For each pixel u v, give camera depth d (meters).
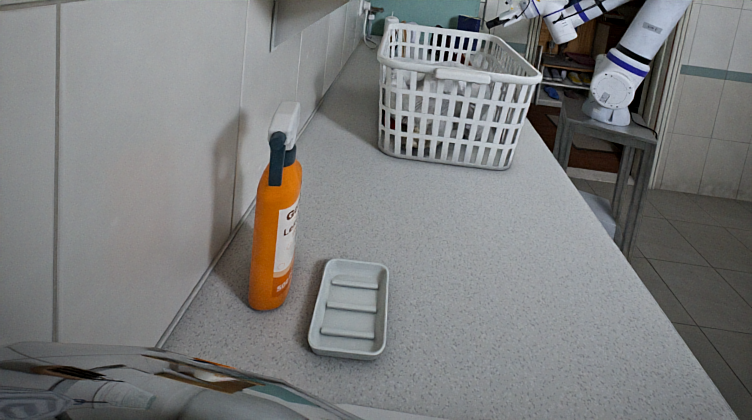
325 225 0.554
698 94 2.326
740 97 2.318
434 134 0.747
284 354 0.373
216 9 0.398
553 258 0.545
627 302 0.486
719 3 2.256
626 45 1.447
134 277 0.319
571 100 1.855
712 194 2.398
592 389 0.377
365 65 1.370
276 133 0.373
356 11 1.466
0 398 0.072
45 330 0.238
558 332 0.433
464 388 0.363
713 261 1.812
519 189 0.708
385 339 0.386
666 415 0.362
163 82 0.324
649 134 1.546
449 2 1.871
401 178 0.696
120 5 0.265
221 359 0.362
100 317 0.284
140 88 0.296
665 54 2.341
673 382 0.393
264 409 0.076
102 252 0.278
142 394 0.074
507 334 0.423
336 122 0.889
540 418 0.346
